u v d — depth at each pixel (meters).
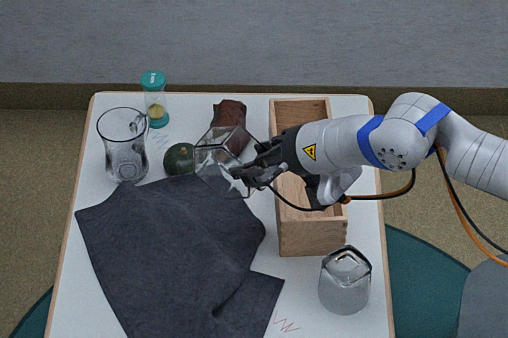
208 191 1.771
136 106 1.932
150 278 1.638
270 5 2.412
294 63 2.546
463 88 2.591
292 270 1.654
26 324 2.198
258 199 1.763
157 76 1.827
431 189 2.479
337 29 2.462
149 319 1.582
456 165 1.212
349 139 1.287
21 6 2.431
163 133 1.880
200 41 2.500
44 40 2.509
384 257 1.674
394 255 2.328
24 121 2.654
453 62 2.532
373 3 2.400
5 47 2.529
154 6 2.422
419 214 2.422
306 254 1.668
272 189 1.365
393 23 2.444
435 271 2.295
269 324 1.579
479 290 1.889
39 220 2.414
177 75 2.586
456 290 2.257
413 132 1.218
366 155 1.271
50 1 2.418
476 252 2.340
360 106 1.930
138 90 2.623
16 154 2.569
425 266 2.305
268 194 1.772
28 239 2.373
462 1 2.390
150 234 1.674
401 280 2.277
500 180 1.194
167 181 1.771
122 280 1.635
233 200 1.756
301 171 1.383
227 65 2.557
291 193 1.765
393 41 2.486
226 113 1.835
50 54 2.543
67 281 1.640
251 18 2.443
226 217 1.729
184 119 1.906
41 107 2.676
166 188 1.771
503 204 2.444
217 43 2.503
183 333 1.562
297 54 2.524
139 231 1.676
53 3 2.422
